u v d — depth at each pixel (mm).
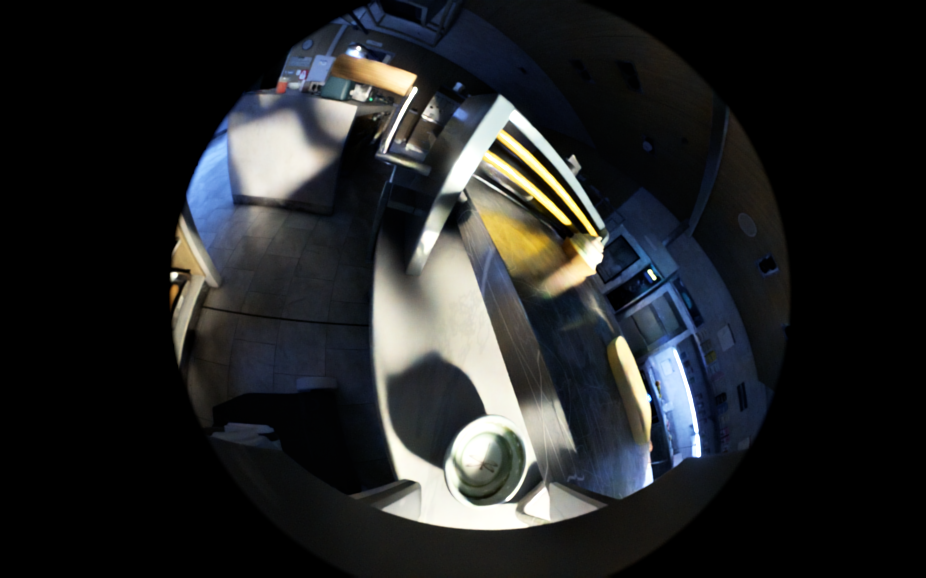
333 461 311
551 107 1979
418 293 200
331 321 758
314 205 910
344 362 701
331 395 473
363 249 1140
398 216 254
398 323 164
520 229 178
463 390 165
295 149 492
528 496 107
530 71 1188
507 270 103
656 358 1550
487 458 122
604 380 109
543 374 76
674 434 966
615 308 1641
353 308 886
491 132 115
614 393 110
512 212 206
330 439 360
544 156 175
